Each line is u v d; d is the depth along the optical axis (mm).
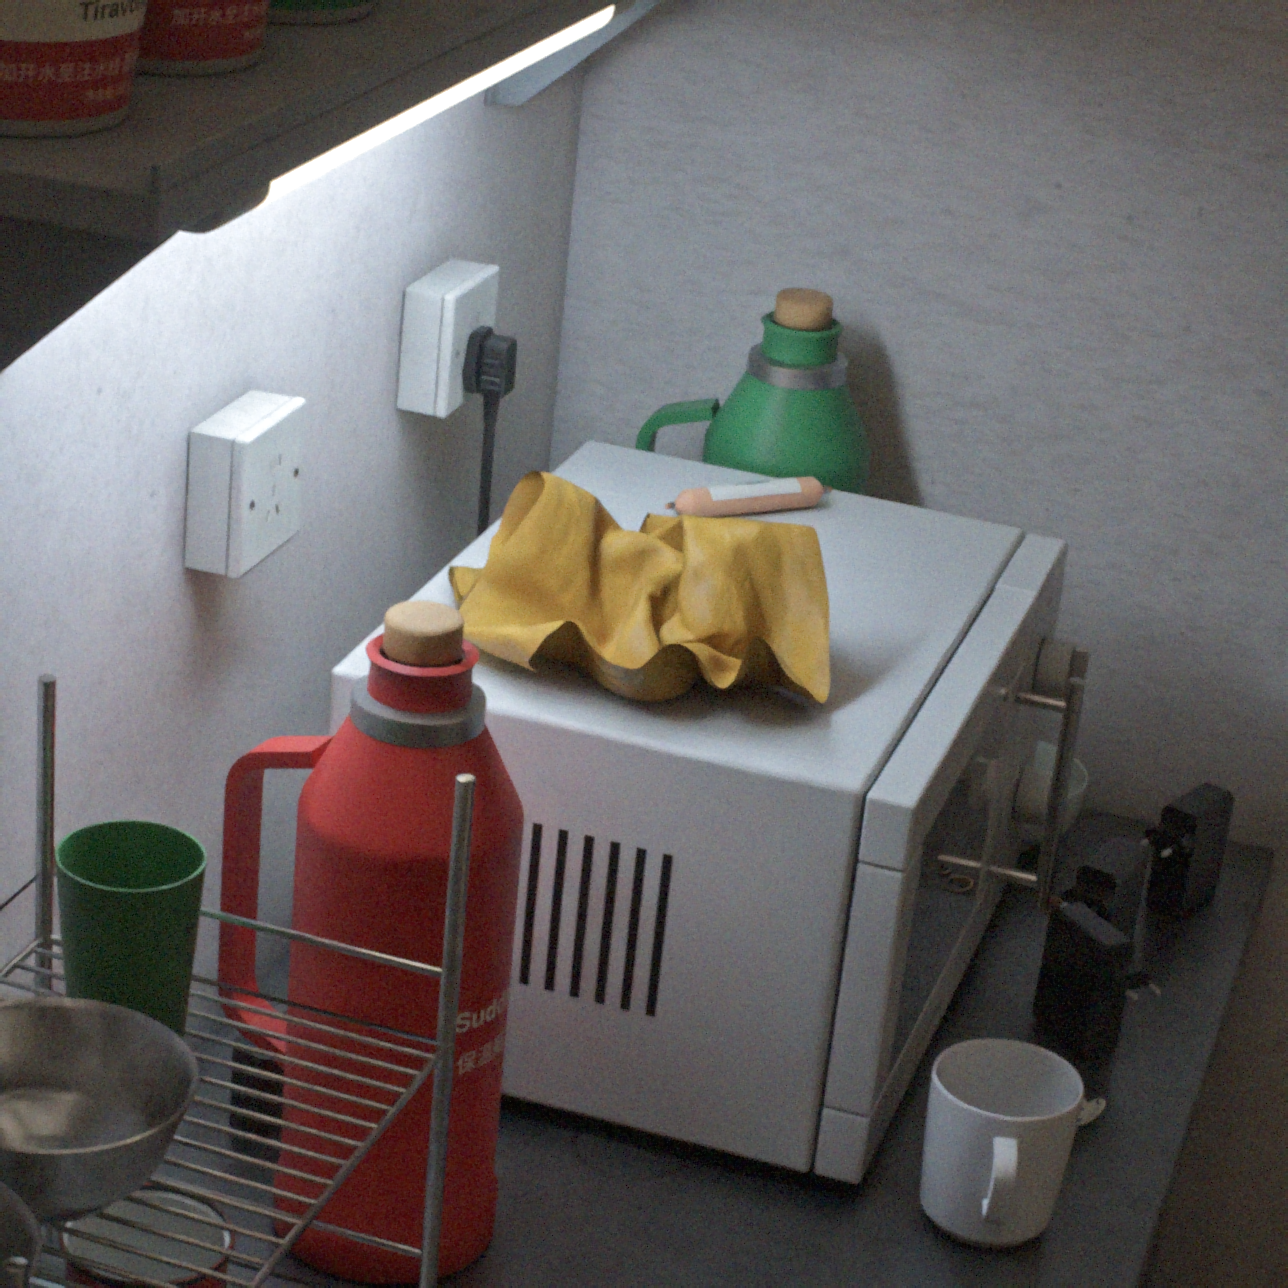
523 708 1761
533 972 1816
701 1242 1754
